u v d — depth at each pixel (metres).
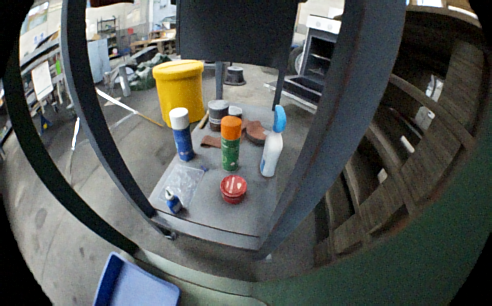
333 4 3.199
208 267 0.420
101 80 1.750
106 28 3.042
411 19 0.143
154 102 1.295
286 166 0.856
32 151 0.052
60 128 0.795
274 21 0.355
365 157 0.744
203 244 0.486
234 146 0.490
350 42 0.081
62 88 1.830
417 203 0.155
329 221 0.456
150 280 0.232
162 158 0.787
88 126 0.167
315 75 1.738
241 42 0.404
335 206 0.498
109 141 0.222
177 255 0.430
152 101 1.309
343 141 0.121
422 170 0.157
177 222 0.388
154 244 0.438
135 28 4.183
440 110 0.122
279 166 0.851
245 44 0.407
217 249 0.479
